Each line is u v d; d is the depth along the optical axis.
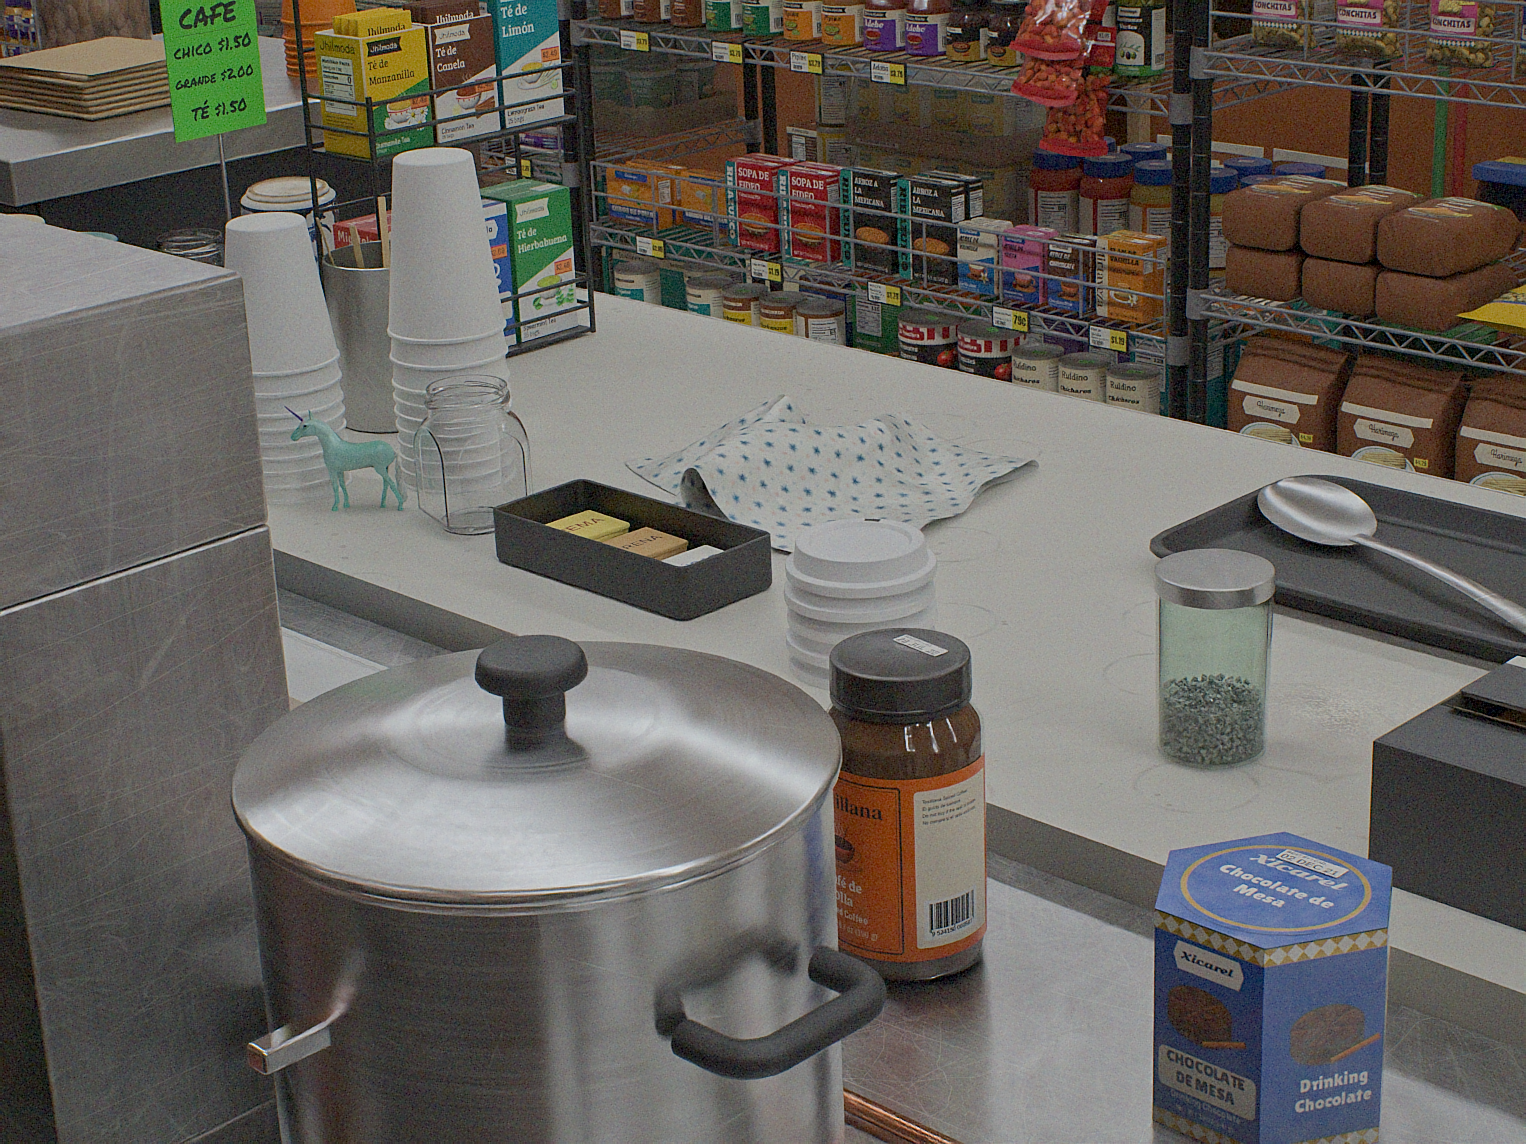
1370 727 1.619
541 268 2.477
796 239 4.173
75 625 1.335
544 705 1.015
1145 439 2.161
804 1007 1.010
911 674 1.360
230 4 2.295
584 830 0.953
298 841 0.966
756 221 4.194
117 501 1.337
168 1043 1.434
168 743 1.391
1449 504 1.921
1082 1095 1.301
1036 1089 1.308
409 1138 0.974
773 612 1.839
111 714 1.362
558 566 1.905
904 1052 1.345
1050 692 1.690
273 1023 1.023
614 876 0.932
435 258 2.044
